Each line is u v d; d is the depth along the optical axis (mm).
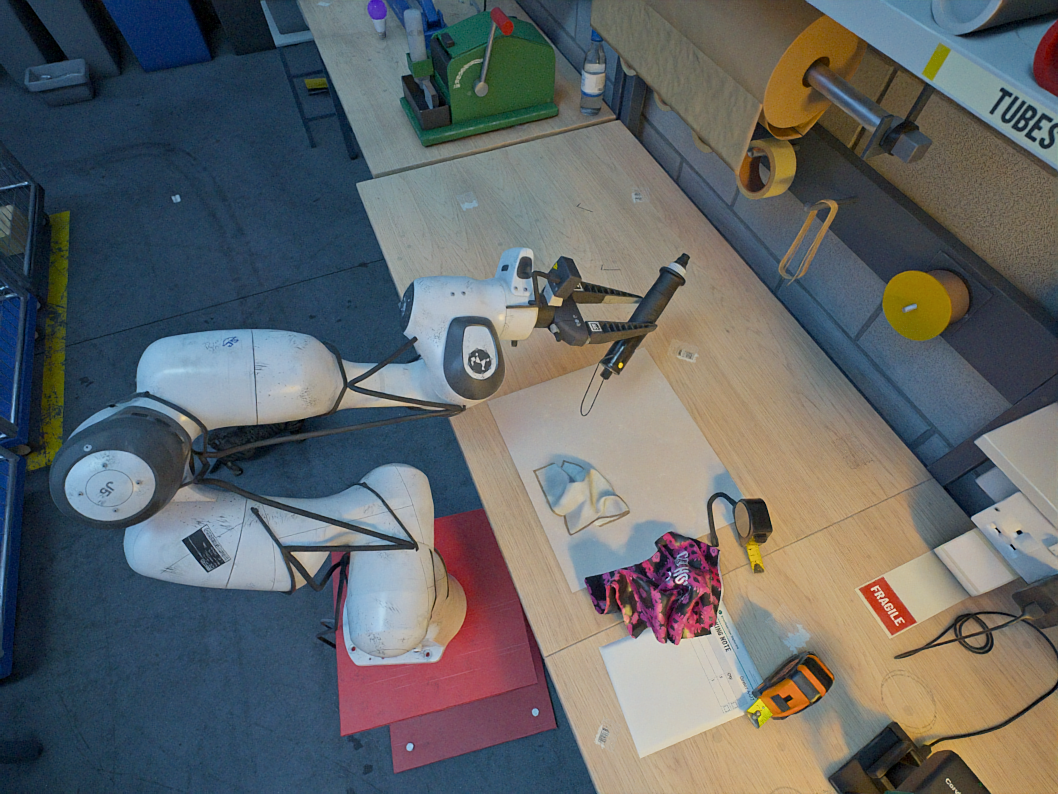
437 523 1129
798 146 1035
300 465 1984
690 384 1100
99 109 3170
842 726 787
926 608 874
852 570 906
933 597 883
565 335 819
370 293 2431
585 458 1007
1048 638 849
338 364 681
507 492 973
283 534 647
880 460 1014
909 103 897
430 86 1480
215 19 3757
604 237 1326
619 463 1002
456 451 2020
